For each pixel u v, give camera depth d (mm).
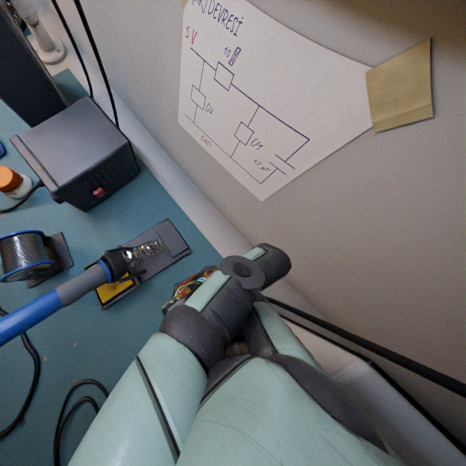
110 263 190
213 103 173
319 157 128
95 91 403
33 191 317
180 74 191
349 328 229
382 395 117
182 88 199
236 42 131
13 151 370
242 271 73
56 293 167
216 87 161
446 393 193
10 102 272
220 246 289
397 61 90
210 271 220
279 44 114
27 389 258
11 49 236
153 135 351
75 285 174
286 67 116
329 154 123
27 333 275
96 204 318
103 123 255
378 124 102
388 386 118
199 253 287
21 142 252
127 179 317
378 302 173
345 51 98
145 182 332
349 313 210
